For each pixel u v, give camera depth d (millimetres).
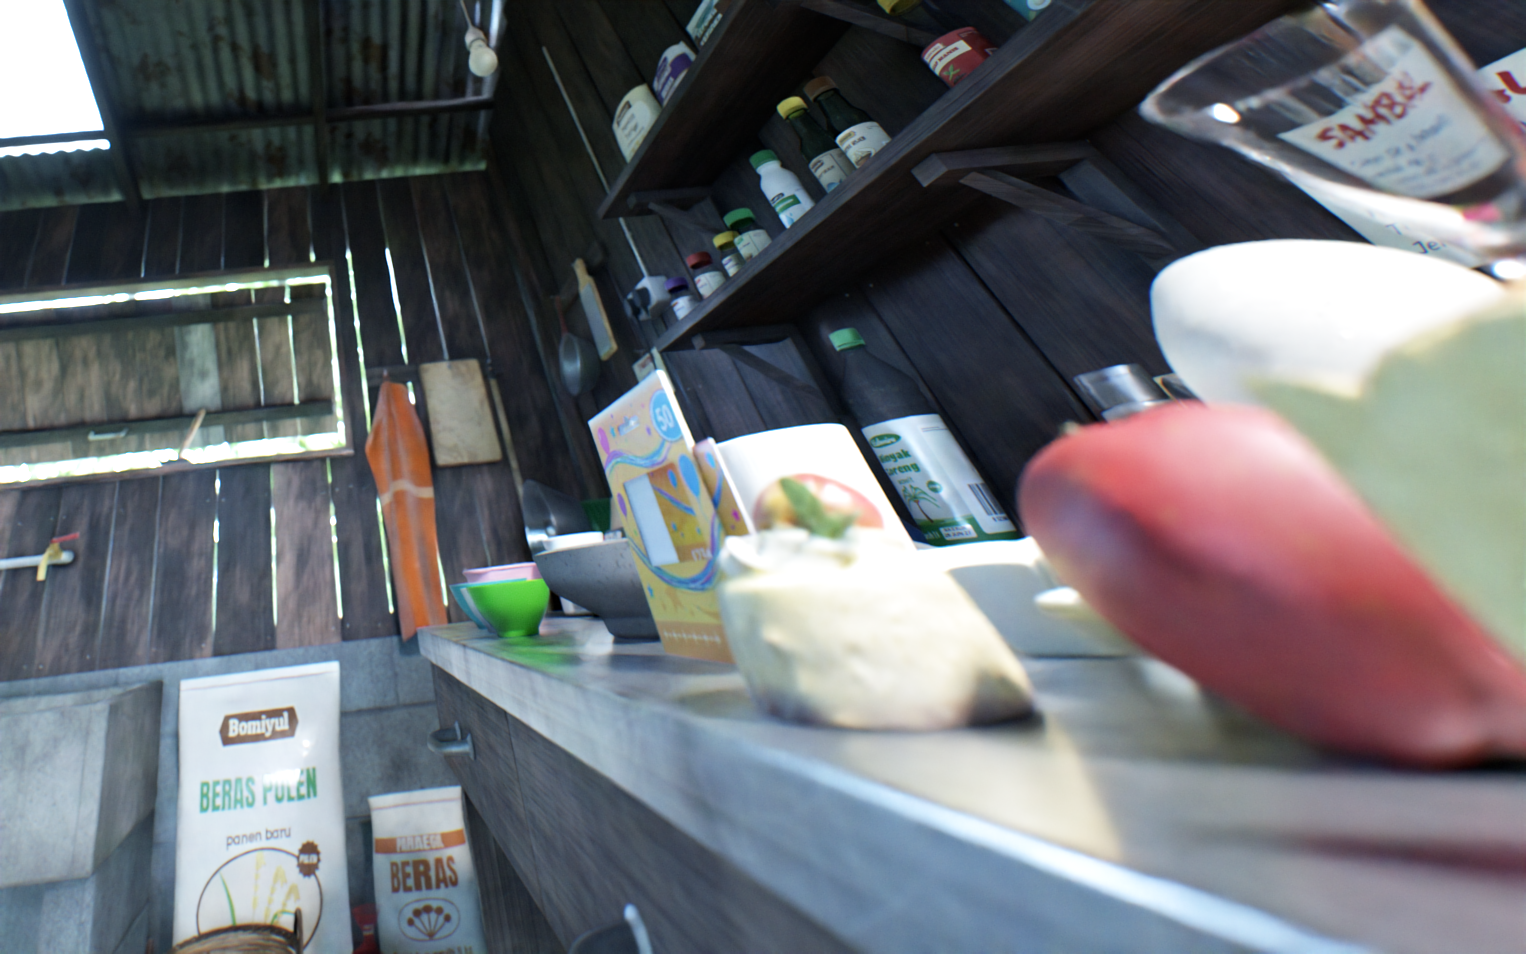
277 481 1997
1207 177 540
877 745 161
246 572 1846
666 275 1392
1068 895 99
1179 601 131
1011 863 108
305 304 2516
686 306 1091
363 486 1984
